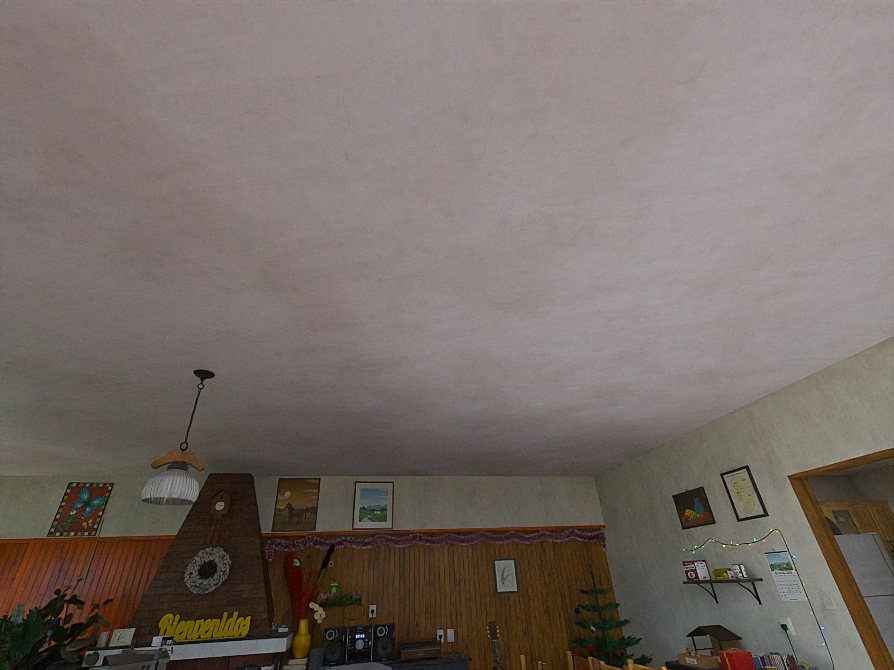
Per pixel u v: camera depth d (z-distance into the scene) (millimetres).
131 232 1715
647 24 1154
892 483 6345
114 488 4841
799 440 3328
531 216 1738
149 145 1393
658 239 1890
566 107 1346
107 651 3732
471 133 1408
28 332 2299
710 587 4042
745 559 3708
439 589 5081
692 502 4312
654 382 3270
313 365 2776
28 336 2332
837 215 1811
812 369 3192
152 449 4134
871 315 2545
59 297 2052
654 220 1788
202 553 4413
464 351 2704
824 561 3096
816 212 1790
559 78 1267
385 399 3321
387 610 4867
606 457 5197
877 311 2508
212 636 4047
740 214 1781
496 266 1999
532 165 1526
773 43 1210
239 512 4786
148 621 4025
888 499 6379
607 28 1158
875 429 2847
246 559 4503
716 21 1155
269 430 3816
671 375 3171
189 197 1580
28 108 1273
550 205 1692
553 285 2147
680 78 1283
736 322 2544
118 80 1217
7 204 1570
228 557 4435
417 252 1892
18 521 4510
